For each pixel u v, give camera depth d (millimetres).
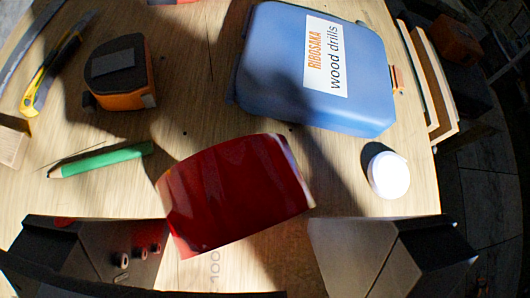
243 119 249
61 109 220
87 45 251
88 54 247
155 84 247
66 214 189
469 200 1299
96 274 61
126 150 211
